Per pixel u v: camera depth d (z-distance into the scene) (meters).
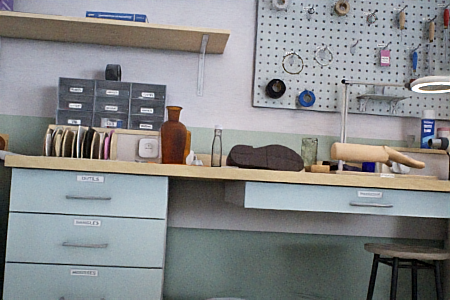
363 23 2.268
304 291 2.219
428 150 2.060
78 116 2.128
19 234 1.464
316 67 2.241
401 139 2.286
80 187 1.484
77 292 1.472
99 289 1.478
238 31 2.238
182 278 2.173
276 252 2.214
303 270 2.222
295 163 1.762
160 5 2.211
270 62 2.223
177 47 2.157
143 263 1.492
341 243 2.242
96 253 1.481
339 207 1.552
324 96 2.239
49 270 1.467
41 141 2.143
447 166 2.070
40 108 2.148
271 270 2.209
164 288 2.165
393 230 2.235
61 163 1.462
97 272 1.478
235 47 2.234
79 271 1.473
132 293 1.486
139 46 2.174
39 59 2.155
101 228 1.485
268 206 1.532
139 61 2.193
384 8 2.280
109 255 1.484
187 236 2.182
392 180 1.549
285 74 2.227
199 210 2.161
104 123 1.997
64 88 2.059
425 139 2.159
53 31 2.024
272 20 2.231
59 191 1.479
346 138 2.263
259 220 2.183
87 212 1.483
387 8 2.281
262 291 2.202
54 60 2.161
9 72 2.142
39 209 1.471
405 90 2.274
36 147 2.140
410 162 1.658
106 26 1.922
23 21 1.916
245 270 2.199
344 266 2.239
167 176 1.527
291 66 2.231
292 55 2.205
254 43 2.242
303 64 2.195
